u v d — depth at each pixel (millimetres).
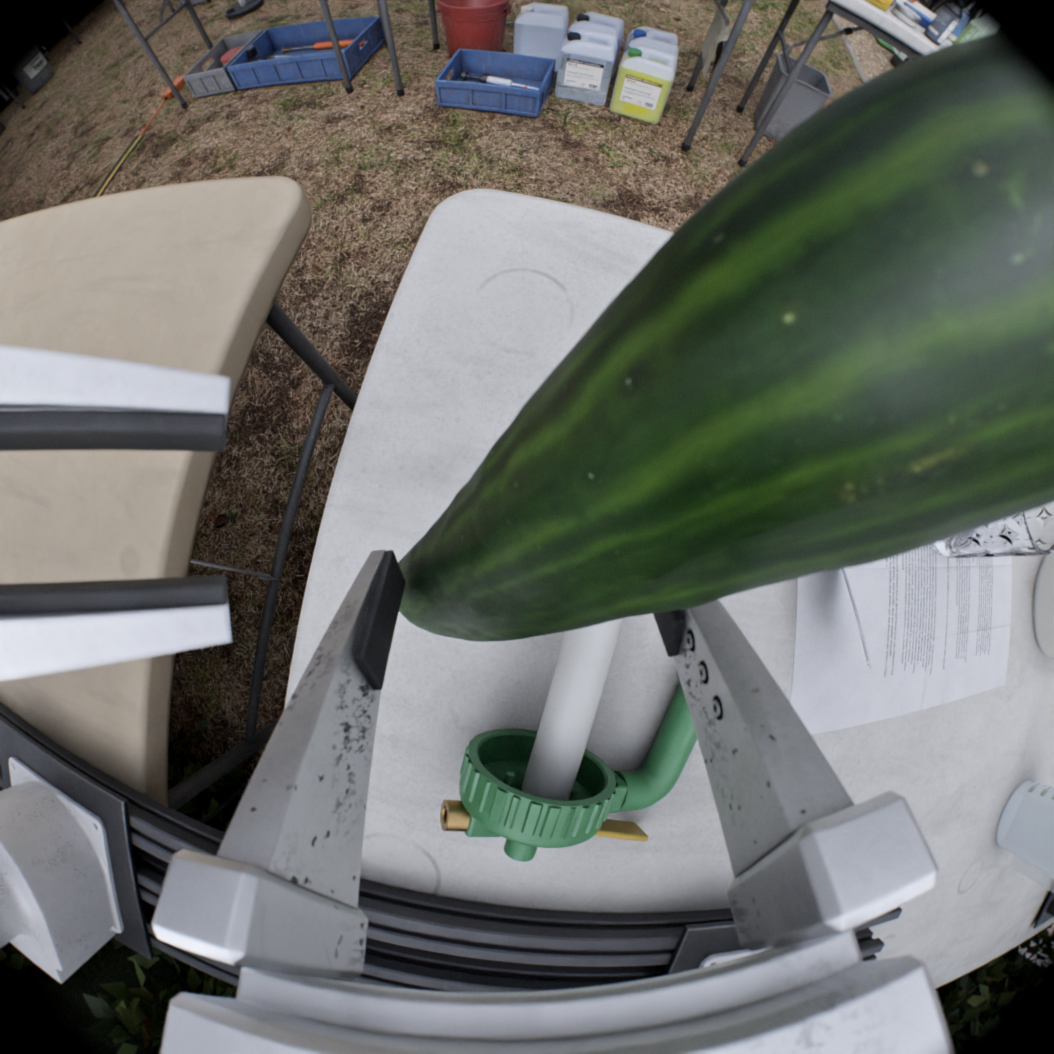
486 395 273
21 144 1082
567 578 58
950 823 260
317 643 255
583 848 250
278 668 959
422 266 279
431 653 258
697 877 250
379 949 224
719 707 57
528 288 281
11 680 233
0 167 1063
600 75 1017
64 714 236
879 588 274
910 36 421
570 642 212
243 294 273
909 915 250
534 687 259
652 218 1106
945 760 265
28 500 249
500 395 273
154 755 253
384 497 264
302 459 594
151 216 276
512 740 246
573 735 205
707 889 250
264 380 1016
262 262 276
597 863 249
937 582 278
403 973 207
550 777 204
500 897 244
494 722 256
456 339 275
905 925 249
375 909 212
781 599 270
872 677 268
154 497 257
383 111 1115
